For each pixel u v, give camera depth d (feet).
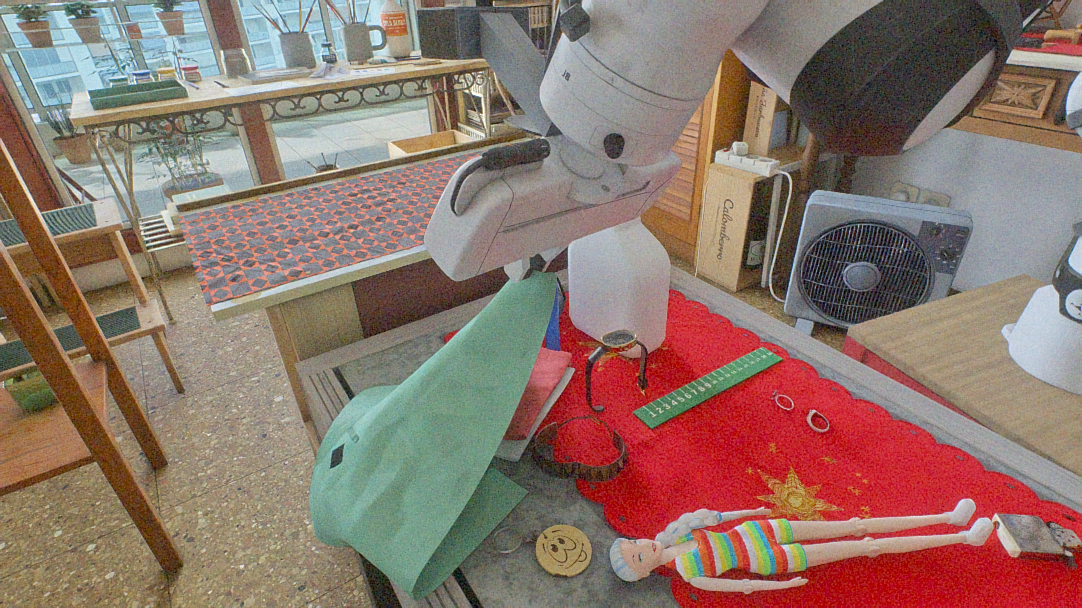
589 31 0.970
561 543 1.548
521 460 1.828
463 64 6.839
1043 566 1.462
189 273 7.316
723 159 6.105
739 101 6.130
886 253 5.169
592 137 1.055
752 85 5.918
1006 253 5.489
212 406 5.124
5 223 4.977
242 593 3.606
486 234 1.111
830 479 1.718
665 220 7.158
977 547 1.513
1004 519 1.543
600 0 0.952
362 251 2.461
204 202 2.964
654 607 1.409
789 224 6.770
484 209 1.060
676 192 6.880
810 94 1.003
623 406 2.020
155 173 10.818
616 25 0.938
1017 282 3.155
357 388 2.158
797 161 6.056
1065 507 1.605
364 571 2.754
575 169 1.220
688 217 6.833
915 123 0.938
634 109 1.002
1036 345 2.490
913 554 1.502
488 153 1.020
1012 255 5.453
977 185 5.510
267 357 5.724
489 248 1.165
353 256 2.423
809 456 1.797
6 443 3.316
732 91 6.007
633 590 1.448
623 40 0.941
